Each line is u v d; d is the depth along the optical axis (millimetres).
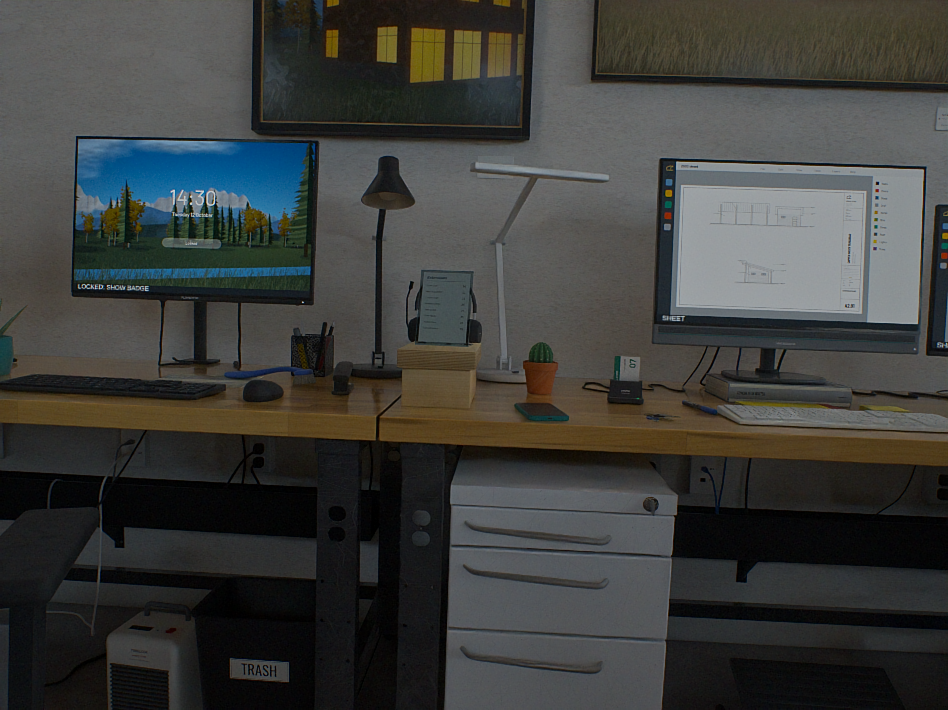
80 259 1724
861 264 1602
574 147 1966
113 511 1970
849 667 1657
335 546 1316
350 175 2006
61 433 2121
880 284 1600
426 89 1931
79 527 786
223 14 1984
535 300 2010
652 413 1396
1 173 2059
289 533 1948
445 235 2007
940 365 1966
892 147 1921
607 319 2004
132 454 1985
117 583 2045
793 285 1610
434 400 1372
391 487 1973
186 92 2009
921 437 1232
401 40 1922
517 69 1913
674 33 1907
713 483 1910
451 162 1988
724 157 1947
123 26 2002
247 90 1999
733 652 2004
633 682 1261
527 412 1294
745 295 1616
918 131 1913
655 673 1257
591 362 2017
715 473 1987
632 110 1949
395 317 2036
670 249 1624
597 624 1254
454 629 1275
